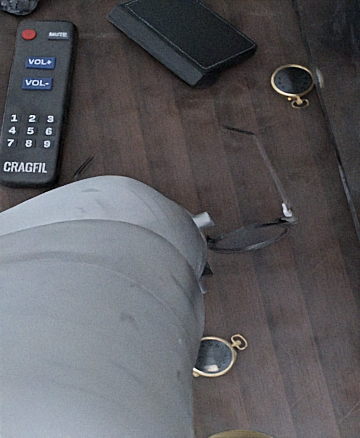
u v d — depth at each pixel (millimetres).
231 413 568
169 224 351
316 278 600
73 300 199
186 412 188
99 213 338
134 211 341
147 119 651
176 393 187
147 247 265
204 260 427
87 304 199
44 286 206
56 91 643
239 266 605
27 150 626
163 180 632
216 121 648
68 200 344
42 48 658
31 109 639
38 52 657
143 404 163
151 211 346
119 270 236
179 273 267
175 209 374
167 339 212
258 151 638
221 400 571
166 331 216
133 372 174
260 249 609
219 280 602
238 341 582
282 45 670
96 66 669
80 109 656
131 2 658
